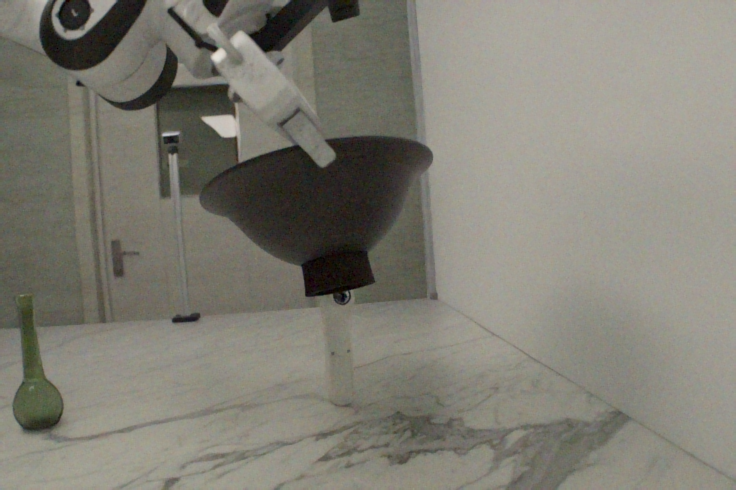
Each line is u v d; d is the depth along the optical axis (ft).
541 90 2.420
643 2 1.603
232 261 8.307
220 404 2.368
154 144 8.145
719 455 1.397
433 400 2.253
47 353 3.529
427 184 4.828
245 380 2.721
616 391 1.956
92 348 3.637
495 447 1.748
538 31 2.384
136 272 8.186
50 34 1.527
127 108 1.987
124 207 8.138
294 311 4.703
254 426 2.086
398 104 8.188
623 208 1.845
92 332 4.235
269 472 1.680
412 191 8.250
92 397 2.528
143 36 1.655
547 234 2.490
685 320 1.543
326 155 1.609
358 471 1.655
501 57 2.865
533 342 2.736
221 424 2.122
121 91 1.812
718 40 1.305
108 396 2.538
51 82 7.730
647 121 1.661
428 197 4.833
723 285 1.373
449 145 4.061
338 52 8.086
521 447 1.728
